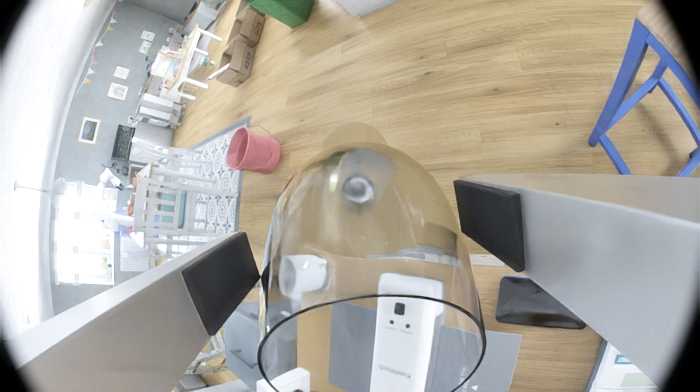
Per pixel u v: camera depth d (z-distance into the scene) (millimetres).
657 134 530
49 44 1253
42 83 1459
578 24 753
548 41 867
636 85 587
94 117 3378
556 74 852
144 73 4126
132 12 3605
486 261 703
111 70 3526
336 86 1684
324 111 1720
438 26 1252
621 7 564
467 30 1141
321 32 1886
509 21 991
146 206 2037
